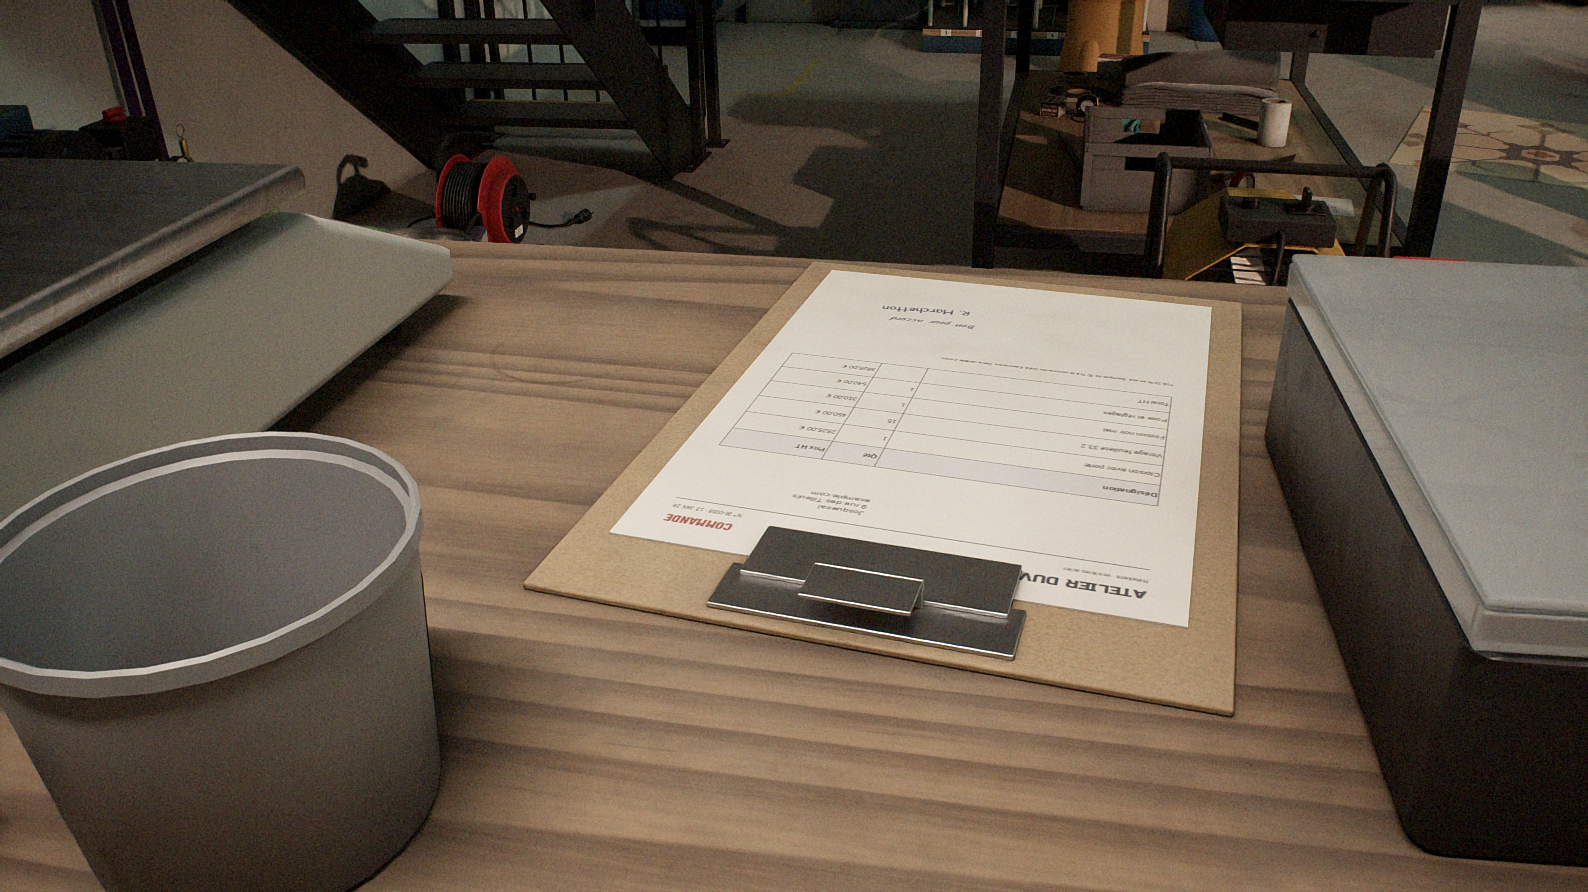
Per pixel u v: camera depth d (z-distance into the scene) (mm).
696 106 4266
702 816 325
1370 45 2765
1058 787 332
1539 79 5429
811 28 6712
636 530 445
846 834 318
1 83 2515
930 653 380
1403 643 320
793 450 496
